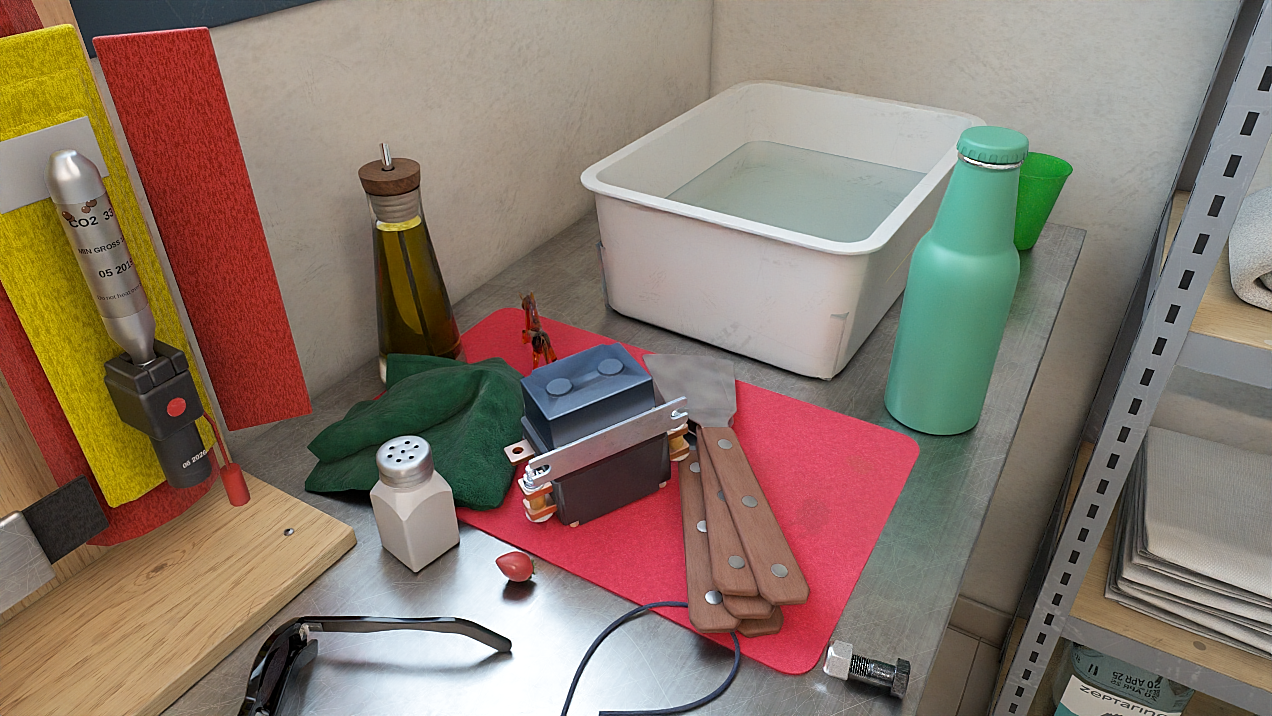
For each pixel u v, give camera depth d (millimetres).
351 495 727
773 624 602
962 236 690
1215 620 1029
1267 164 1066
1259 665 1011
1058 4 1099
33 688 556
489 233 1013
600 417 650
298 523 676
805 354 842
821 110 1119
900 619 615
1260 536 1058
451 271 973
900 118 1068
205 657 578
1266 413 1209
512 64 962
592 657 592
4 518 501
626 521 695
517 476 741
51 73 456
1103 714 1256
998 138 664
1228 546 1039
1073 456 1344
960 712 1538
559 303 986
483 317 963
